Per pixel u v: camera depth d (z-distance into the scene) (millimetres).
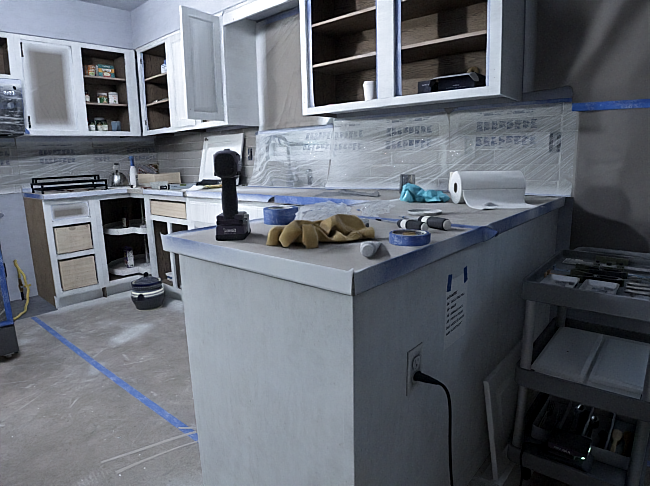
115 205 4108
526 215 1488
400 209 1644
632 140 1739
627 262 1509
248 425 1085
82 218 3336
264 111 3173
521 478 1320
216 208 2749
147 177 3876
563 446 1290
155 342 2656
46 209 3128
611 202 1829
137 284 3200
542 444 1402
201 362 1191
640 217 1771
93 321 3024
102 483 1454
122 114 3970
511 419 1546
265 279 940
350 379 810
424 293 1002
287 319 913
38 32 3160
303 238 956
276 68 3011
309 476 954
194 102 2833
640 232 1780
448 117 2273
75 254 3323
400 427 988
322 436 901
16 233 3489
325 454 904
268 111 3141
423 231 1015
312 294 850
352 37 2590
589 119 1837
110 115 3973
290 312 903
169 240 1134
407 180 2256
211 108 2953
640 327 1836
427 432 1110
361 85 2605
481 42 1959
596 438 1422
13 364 2356
